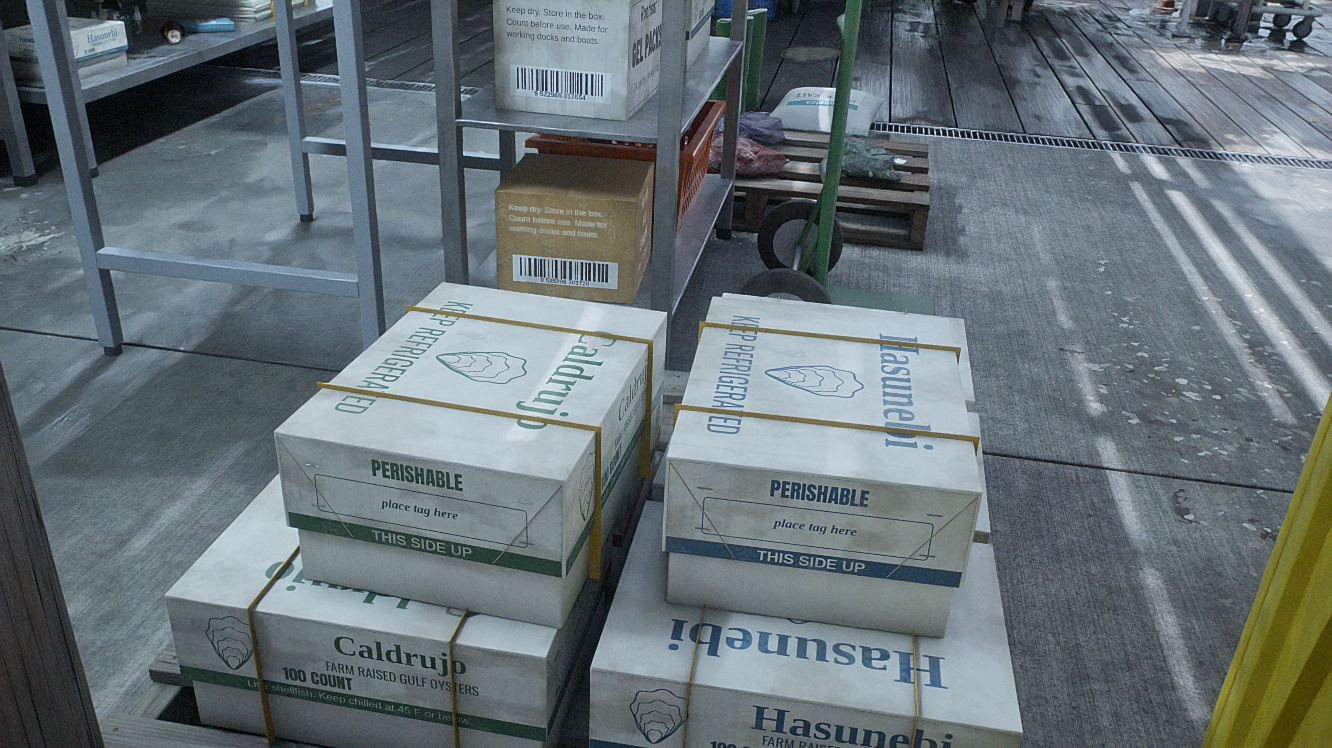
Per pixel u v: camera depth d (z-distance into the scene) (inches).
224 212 114.41
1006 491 72.62
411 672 41.33
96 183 121.05
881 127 157.25
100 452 72.44
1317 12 234.54
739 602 42.12
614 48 73.78
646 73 79.79
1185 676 57.40
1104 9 267.43
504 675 40.51
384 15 220.76
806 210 99.71
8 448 28.18
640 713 39.96
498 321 48.85
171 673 47.80
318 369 84.61
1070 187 134.38
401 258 104.98
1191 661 58.46
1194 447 78.81
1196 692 56.37
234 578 42.99
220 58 179.58
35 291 94.83
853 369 46.17
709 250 110.19
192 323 90.42
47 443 73.16
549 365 45.38
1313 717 32.79
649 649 40.32
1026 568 65.19
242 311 92.89
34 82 121.29
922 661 40.33
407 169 130.13
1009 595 62.84
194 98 155.82
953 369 46.55
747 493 39.58
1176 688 56.57
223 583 42.70
